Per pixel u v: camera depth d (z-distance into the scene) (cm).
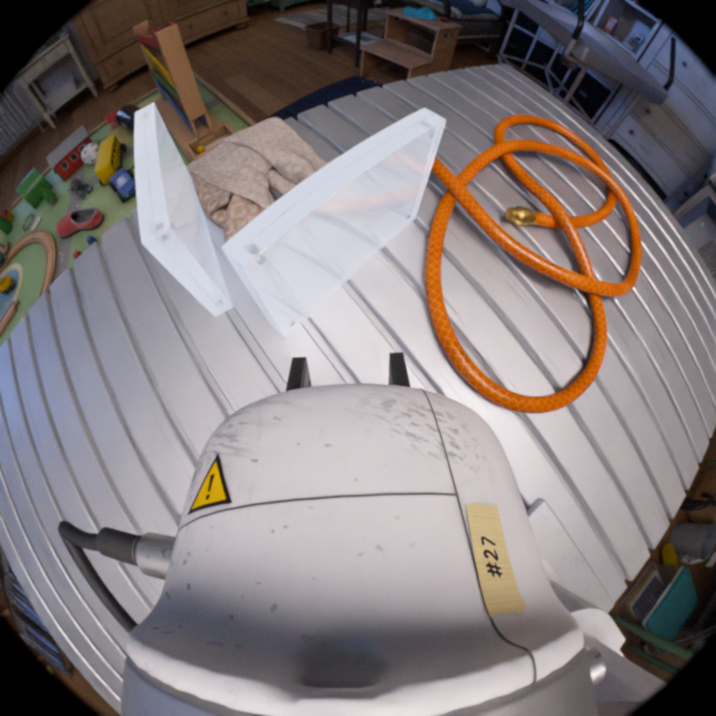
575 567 22.2
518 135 36.5
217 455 5.4
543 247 31.4
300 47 162.8
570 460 25.9
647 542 24.3
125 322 27.4
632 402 27.7
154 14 111.4
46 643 56.3
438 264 28.1
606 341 27.5
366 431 5.2
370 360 27.1
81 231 58.9
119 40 112.2
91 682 14.5
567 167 35.8
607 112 135.1
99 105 147.2
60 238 58.2
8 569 63.9
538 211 33.3
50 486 22.2
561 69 141.7
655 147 121.8
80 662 15.4
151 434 24.3
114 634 18.1
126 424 25.3
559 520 23.6
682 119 90.0
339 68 154.0
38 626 61.8
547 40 128.7
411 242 30.2
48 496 21.3
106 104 146.8
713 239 83.4
